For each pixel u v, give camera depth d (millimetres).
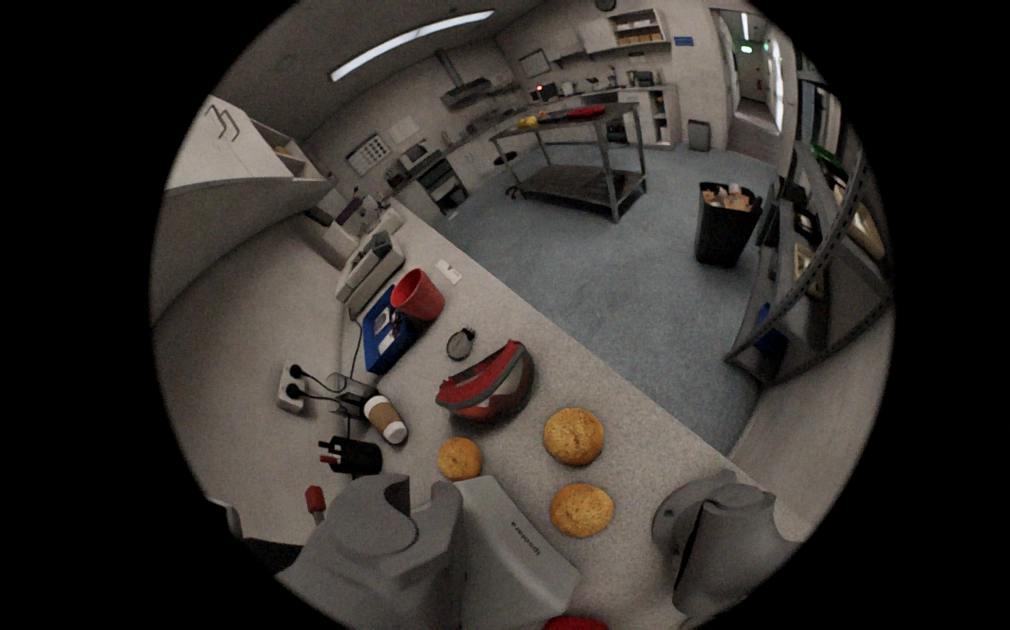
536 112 2994
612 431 215
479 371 342
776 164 1086
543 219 2104
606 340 1172
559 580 84
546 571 94
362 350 552
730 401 662
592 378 265
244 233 303
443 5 663
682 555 54
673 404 816
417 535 52
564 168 2225
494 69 2649
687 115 1650
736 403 638
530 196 2523
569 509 153
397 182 2697
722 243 901
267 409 210
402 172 2970
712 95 1121
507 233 2223
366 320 578
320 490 78
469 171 3199
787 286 406
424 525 56
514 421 273
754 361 621
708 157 1656
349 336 654
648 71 1329
